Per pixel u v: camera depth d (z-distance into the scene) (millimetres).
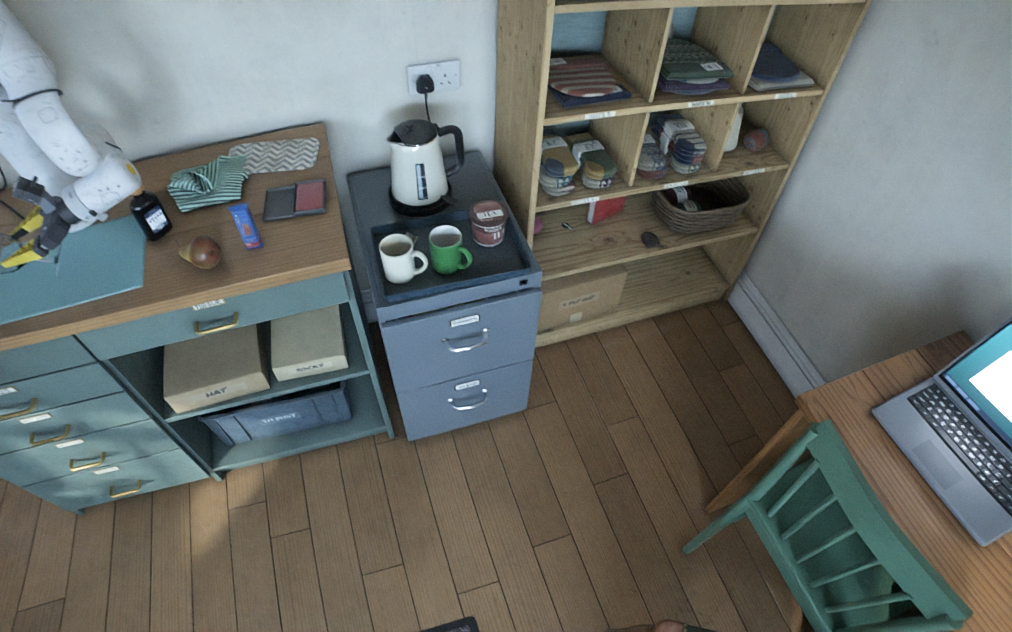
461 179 1597
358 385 1863
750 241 2019
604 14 1446
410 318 1338
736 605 1525
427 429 1773
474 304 1373
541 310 1927
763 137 1712
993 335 1046
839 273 1677
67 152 842
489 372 1625
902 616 1366
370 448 1818
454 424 1806
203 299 1069
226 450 1685
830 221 1664
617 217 1955
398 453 1812
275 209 1208
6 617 1412
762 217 1920
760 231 1964
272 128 1425
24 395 1114
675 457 1834
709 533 1477
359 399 1829
